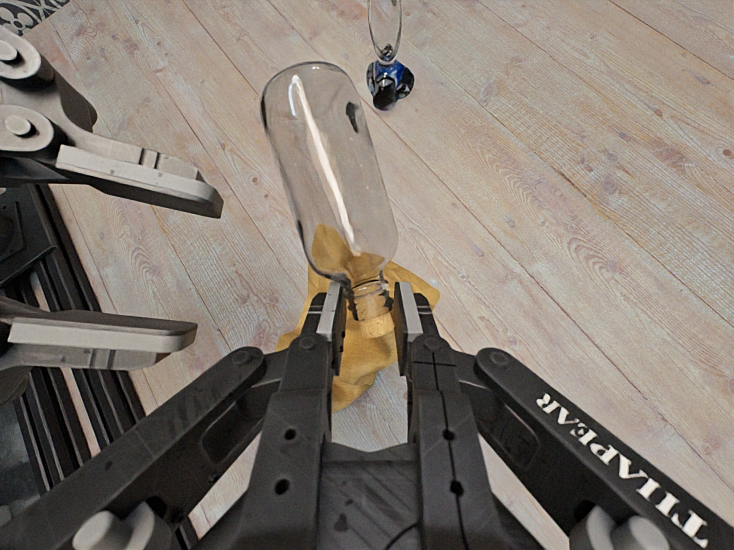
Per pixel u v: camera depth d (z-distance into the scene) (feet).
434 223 0.991
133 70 1.380
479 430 0.266
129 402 0.969
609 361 0.824
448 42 1.149
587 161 0.961
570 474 0.185
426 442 0.169
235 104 1.240
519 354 0.862
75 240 1.204
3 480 3.399
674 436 0.764
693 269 0.844
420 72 1.137
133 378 1.028
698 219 0.872
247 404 0.252
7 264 1.075
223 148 1.197
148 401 1.000
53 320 0.230
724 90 0.947
